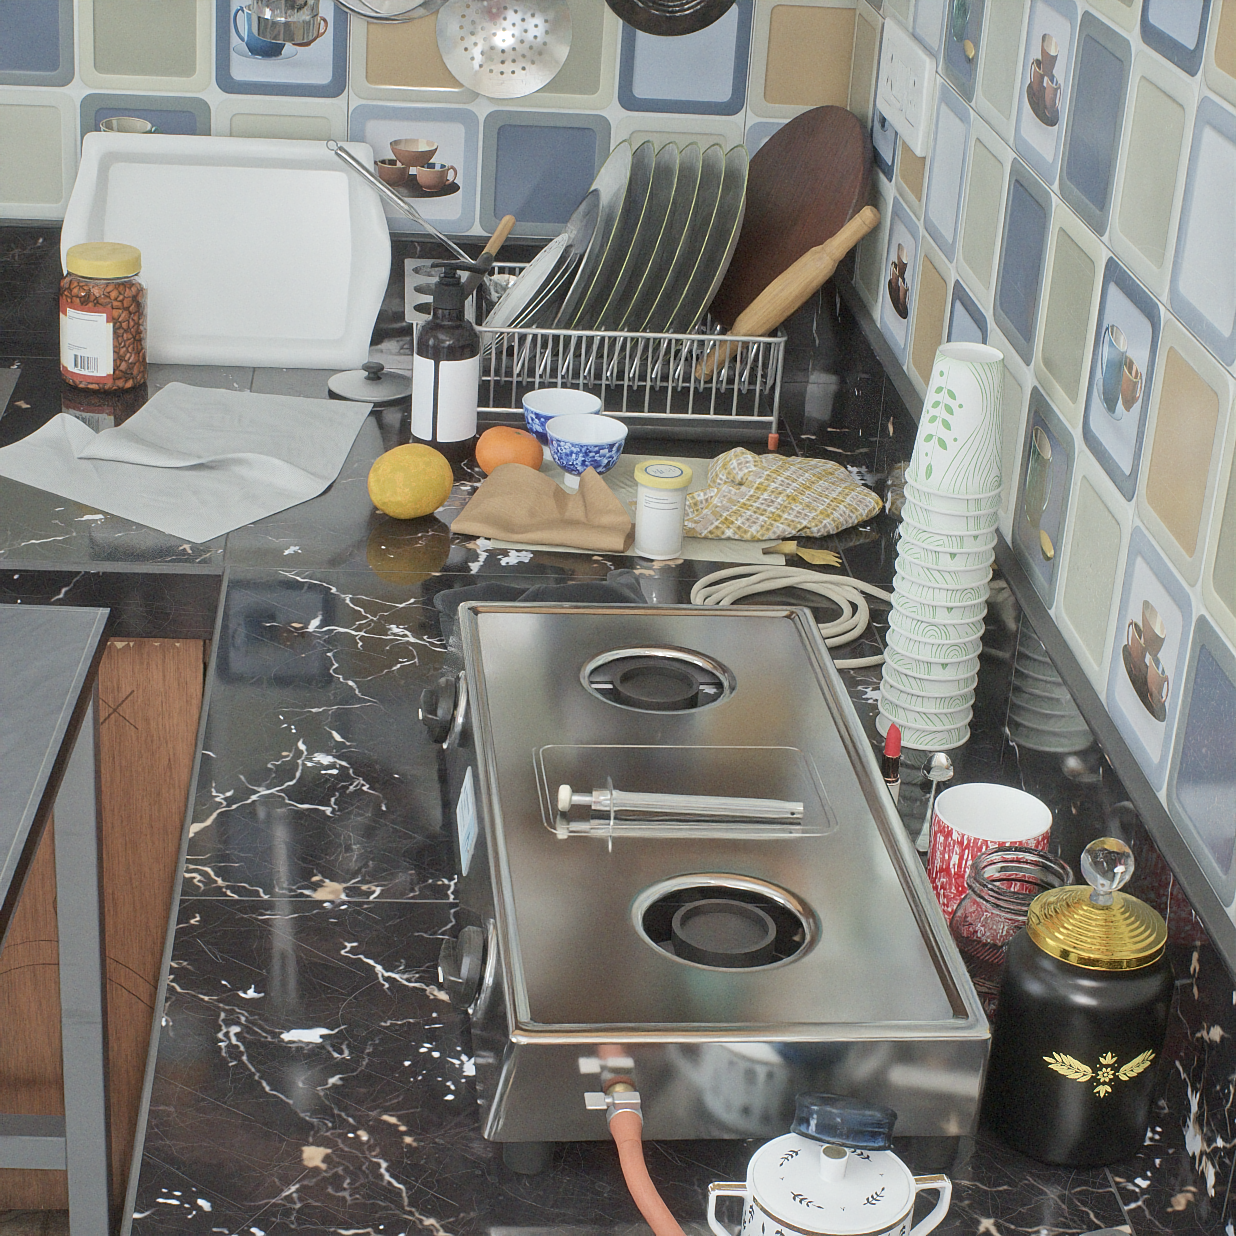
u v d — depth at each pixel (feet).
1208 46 5.231
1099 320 5.985
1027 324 6.662
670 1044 4.715
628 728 5.939
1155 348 5.549
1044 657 6.228
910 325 8.109
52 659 6.869
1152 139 5.612
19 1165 7.814
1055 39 6.438
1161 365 5.503
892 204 8.420
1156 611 5.515
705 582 7.592
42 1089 8.309
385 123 9.182
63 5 8.894
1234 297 5.054
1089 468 6.045
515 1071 4.702
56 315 9.317
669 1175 4.872
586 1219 4.727
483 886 5.299
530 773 5.692
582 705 6.038
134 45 8.980
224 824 6.048
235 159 9.138
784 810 5.538
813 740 5.945
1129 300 5.758
